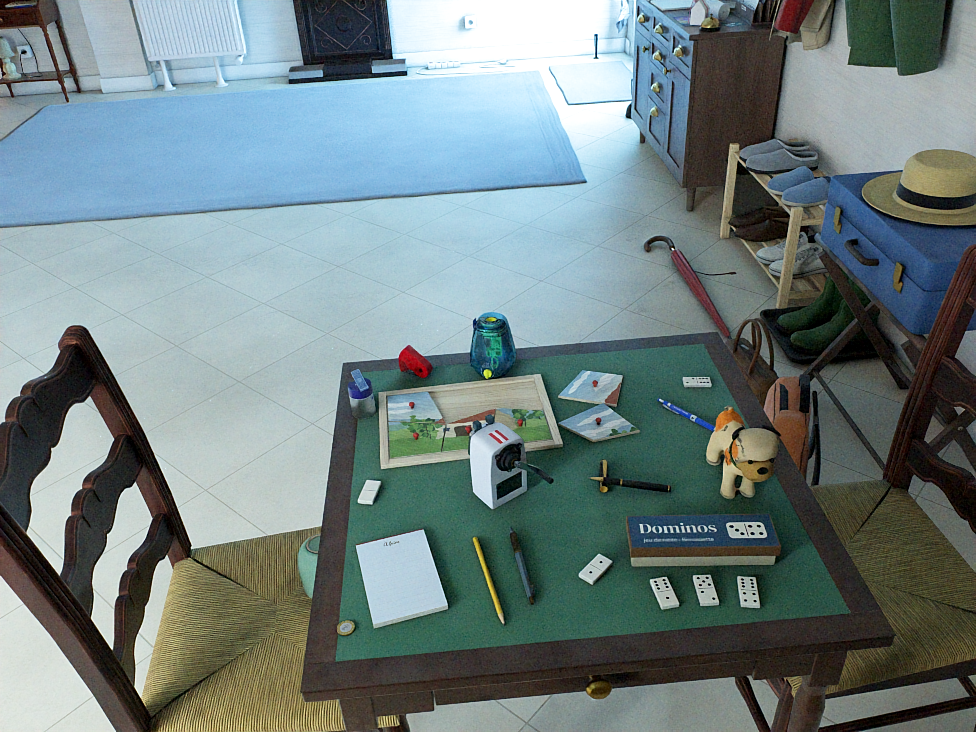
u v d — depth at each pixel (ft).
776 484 4.222
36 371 10.038
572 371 5.161
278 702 4.336
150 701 4.384
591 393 4.929
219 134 17.361
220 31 19.896
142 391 9.559
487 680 3.403
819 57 10.737
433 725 5.863
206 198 14.360
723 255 11.633
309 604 4.885
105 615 6.843
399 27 20.752
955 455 7.928
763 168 10.602
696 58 11.579
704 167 12.432
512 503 4.207
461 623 3.601
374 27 20.547
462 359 5.339
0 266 12.572
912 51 7.876
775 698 5.899
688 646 3.443
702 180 12.542
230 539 7.498
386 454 4.541
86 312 11.215
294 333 10.467
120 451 4.620
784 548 3.862
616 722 5.809
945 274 6.132
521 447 4.103
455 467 4.462
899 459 5.329
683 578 3.745
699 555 3.750
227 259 12.362
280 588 5.003
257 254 12.452
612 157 15.081
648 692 5.991
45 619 3.621
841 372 9.153
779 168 10.595
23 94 20.932
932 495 7.499
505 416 4.769
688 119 12.023
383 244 12.513
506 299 10.910
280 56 20.922
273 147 16.480
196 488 8.103
